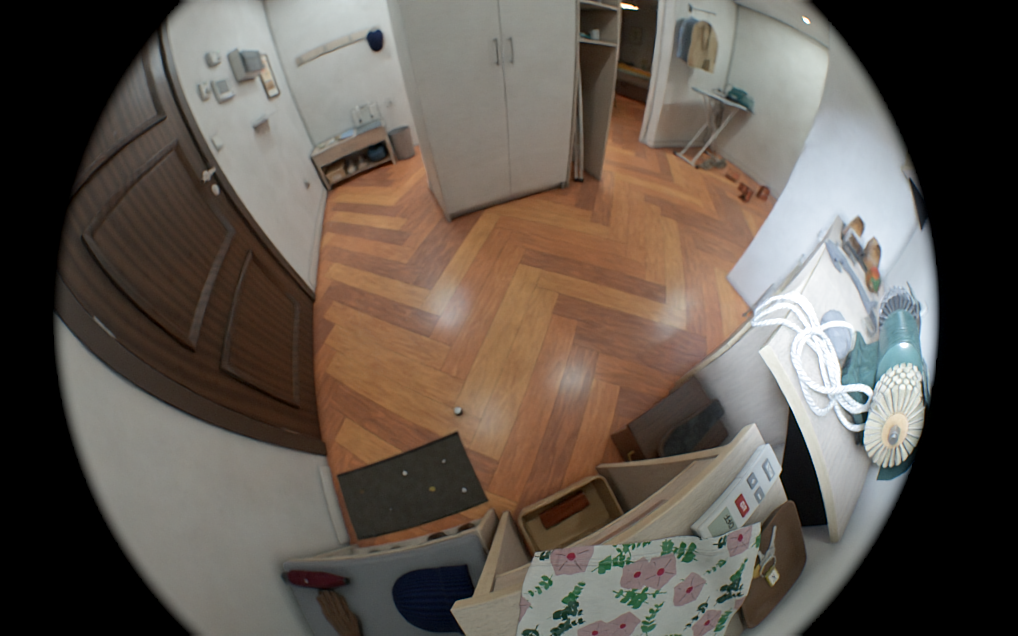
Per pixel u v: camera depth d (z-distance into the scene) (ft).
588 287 4.499
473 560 1.414
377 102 6.784
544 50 3.202
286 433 2.538
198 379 1.464
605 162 7.051
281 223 4.136
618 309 4.210
